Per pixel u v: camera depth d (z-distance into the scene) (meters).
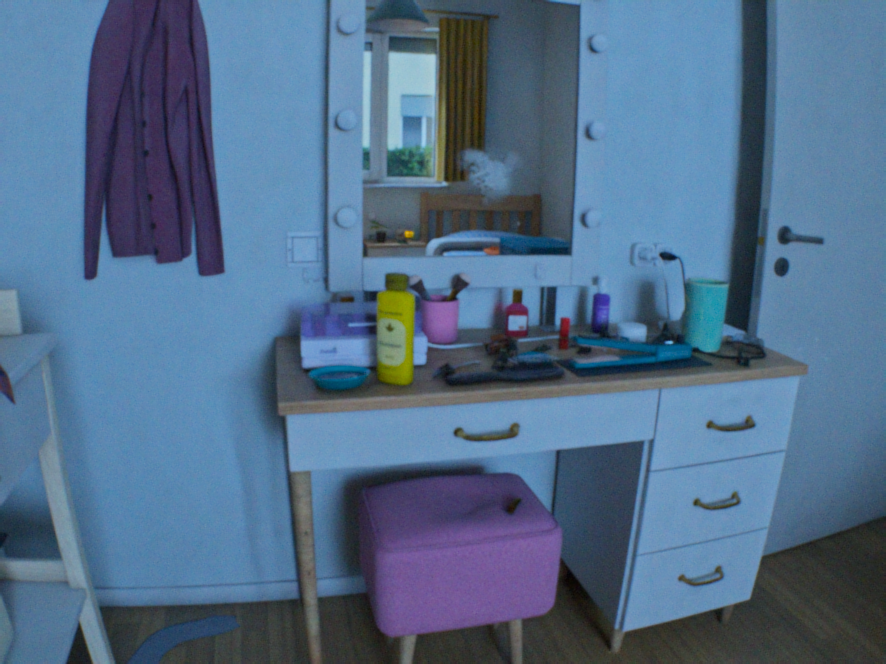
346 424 1.177
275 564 1.717
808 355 1.753
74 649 1.430
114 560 1.605
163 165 1.344
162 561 1.638
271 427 1.619
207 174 1.416
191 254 1.469
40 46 1.257
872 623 1.538
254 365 1.570
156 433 1.552
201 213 1.408
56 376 1.456
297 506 1.223
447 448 1.236
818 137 1.582
